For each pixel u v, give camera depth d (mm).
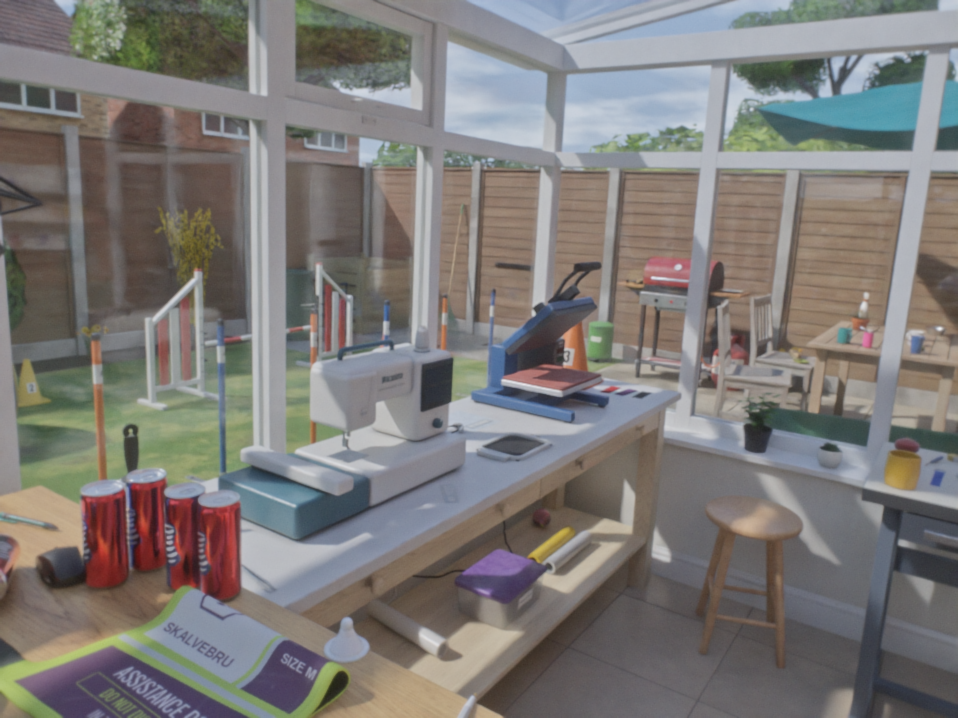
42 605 976
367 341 7775
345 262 8165
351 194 8983
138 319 6892
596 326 7182
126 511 1033
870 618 2062
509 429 2205
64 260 6246
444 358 1806
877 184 6038
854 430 3313
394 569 1490
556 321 2327
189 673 846
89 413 4782
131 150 6599
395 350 1801
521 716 2117
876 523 2521
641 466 2807
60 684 818
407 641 2083
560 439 2133
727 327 5163
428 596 2329
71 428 4464
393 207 8983
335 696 820
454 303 8648
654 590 2872
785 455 2726
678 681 2314
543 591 2396
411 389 1749
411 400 1753
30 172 5926
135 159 6639
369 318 8250
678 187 6968
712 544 2864
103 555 1007
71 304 6338
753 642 2550
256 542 1399
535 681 2278
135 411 4877
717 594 2438
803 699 2256
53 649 884
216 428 4605
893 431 3235
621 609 2721
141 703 794
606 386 2825
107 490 1015
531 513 3196
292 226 8282
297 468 1474
